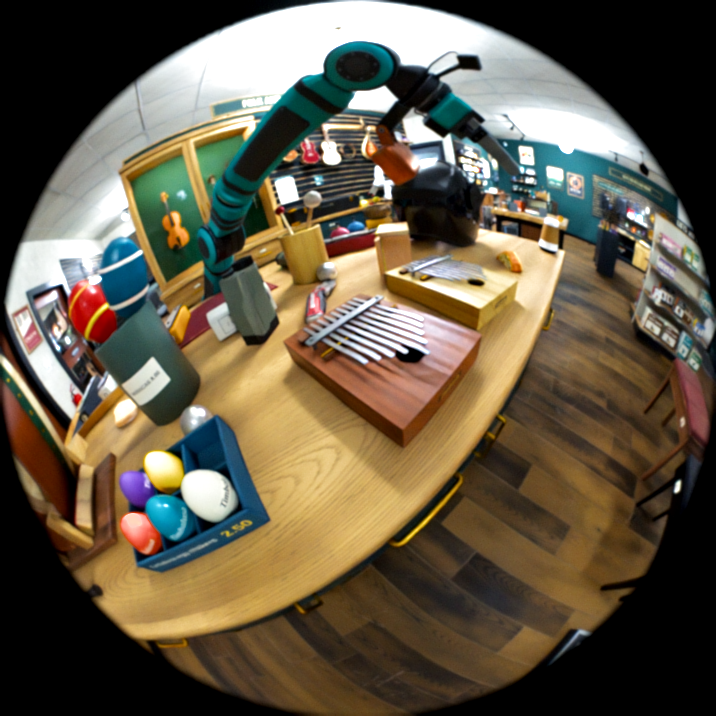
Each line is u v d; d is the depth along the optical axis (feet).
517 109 4.366
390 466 0.536
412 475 0.505
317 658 0.907
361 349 0.668
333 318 0.867
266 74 2.375
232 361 1.038
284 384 0.839
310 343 0.736
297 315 1.240
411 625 1.283
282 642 1.096
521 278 1.148
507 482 2.466
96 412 0.902
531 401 3.299
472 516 2.282
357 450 0.588
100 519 0.308
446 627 1.138
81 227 3.412
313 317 1.064
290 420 0.706
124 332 0.518
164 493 0.463
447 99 0.348
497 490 2.435
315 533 0.428
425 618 1.330
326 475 0.546
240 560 0.368
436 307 0.989
